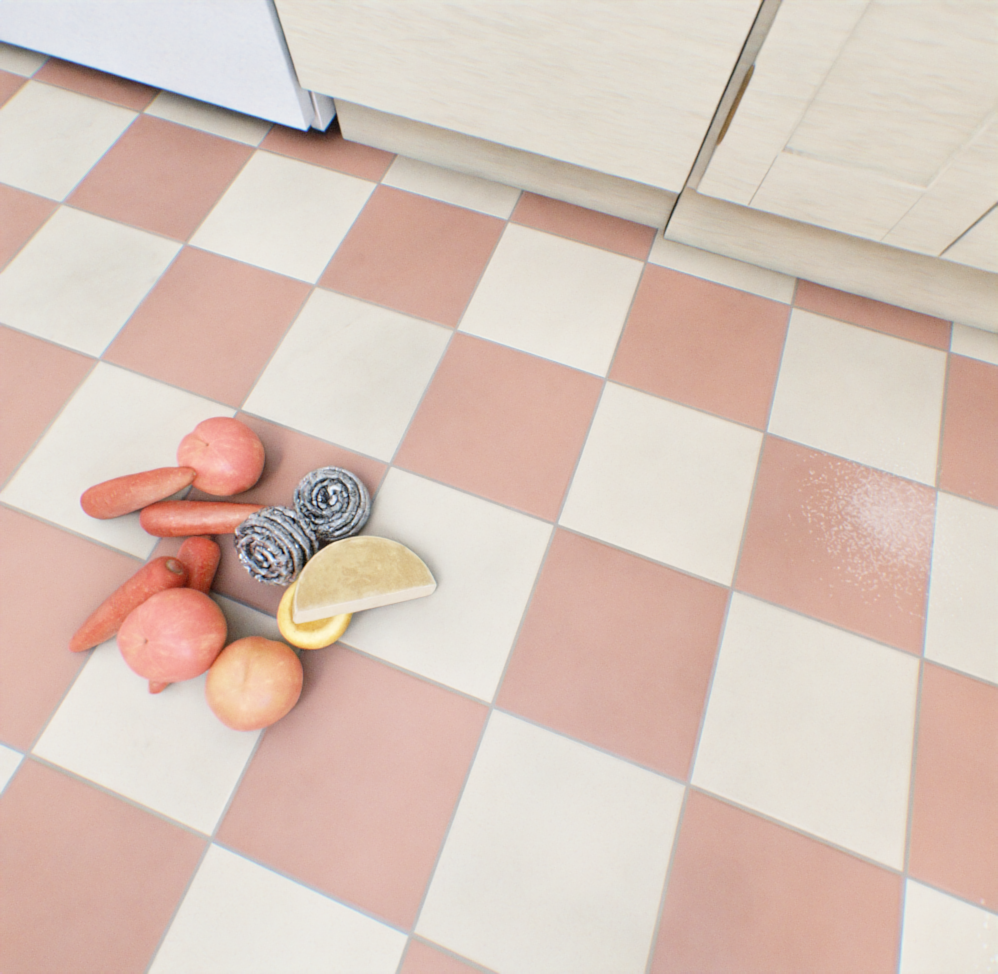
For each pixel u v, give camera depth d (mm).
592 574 535
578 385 611
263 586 529
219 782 469
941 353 629
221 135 750
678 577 534
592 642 512
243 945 429
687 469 575
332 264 671
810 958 427
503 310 647
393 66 565
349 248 680
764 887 443
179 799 464
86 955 427
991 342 634
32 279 660
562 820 460
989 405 604
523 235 689
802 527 553
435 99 581
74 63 800
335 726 485
